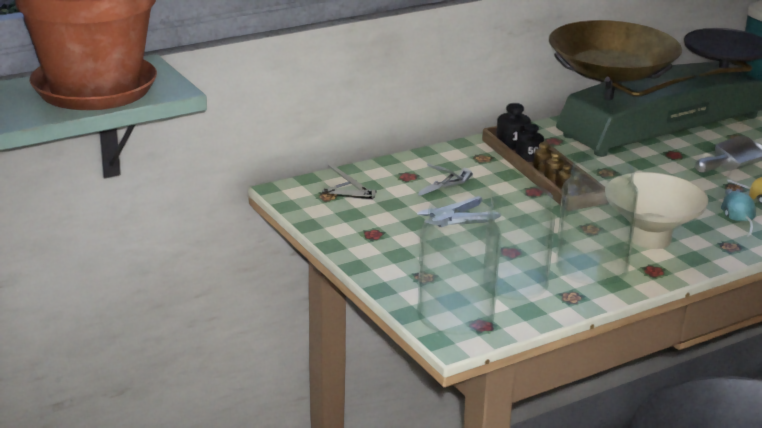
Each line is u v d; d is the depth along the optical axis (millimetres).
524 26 2056
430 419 2331
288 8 1838
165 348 1951
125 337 1904
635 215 1681
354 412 2222
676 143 2053
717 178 1939
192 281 1925
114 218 1809
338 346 2007
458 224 1788
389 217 1802
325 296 1950
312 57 1869
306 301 2059
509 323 1560
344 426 2223
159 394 1982
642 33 2049
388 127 1998
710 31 2167
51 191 1740
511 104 1998
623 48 2052
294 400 2136
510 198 1864
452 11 1968
